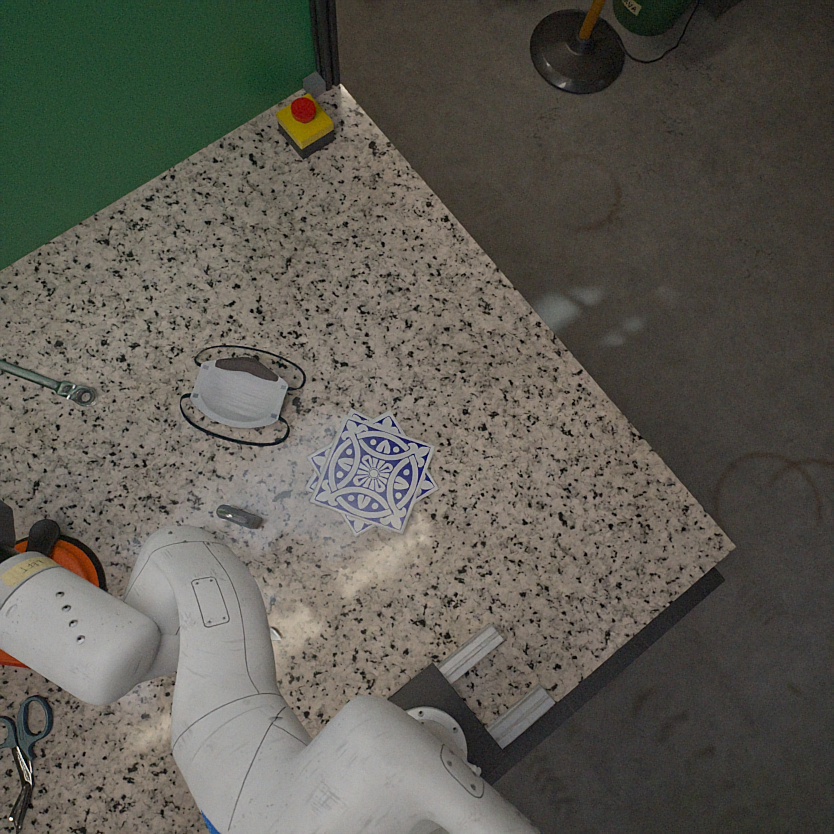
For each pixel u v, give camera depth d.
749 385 1.915
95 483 1.031
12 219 0.995
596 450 1.113
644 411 1.873
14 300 1.067
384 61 1.985
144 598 0.565
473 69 2.008
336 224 1.139
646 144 2.019
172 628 0.574
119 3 0.809
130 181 1.092
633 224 1.969
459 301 1.136
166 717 0.983
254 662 0.514
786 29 2.137
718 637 1.783
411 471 1.060
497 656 1.042
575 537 1.085
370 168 1.163
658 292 1.939
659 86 2.057
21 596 0.517
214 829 0.427
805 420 1.913
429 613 1.043
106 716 0.976
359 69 1.973
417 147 1.947
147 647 0.529
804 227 2.020
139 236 1.104
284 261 1.119
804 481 1.881
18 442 1.030
